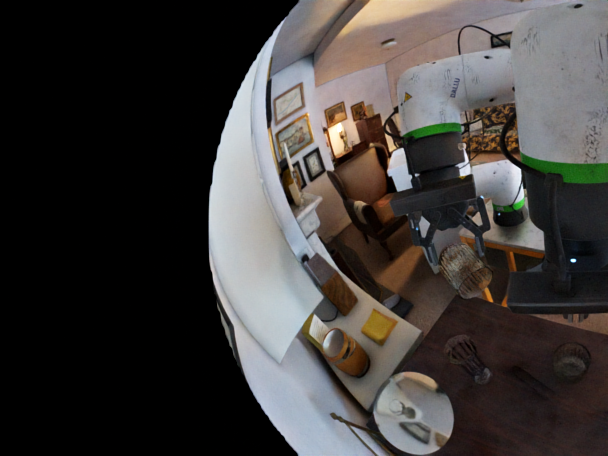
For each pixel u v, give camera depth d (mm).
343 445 145
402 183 1468
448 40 3942
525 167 170
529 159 175
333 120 3906
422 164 319
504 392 430
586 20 95
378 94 4999
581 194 169
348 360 461
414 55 4386
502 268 1836
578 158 152
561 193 173
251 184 146
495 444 326
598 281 184
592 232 186
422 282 1919
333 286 644
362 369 509
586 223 182
